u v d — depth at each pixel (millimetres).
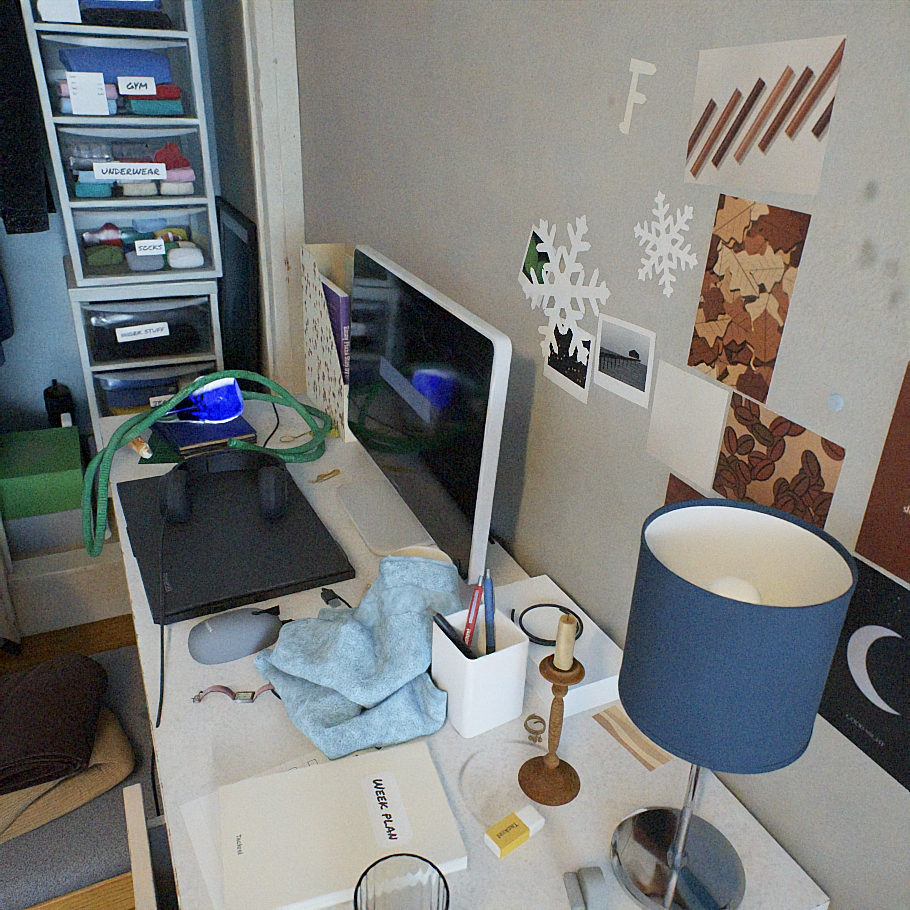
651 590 551
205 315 2723
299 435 1449
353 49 1428
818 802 697
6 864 996
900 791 620
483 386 896
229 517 1150
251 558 1059
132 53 1874
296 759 786
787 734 550
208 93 2460
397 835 696
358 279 1274
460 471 974
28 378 2572
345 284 1556
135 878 696
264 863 669
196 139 2496
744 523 628
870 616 616
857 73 561
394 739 798
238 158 2255
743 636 511
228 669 898
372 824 705
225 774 768
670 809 741
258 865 667
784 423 661
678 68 714
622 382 853
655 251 776
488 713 817
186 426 1392
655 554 626
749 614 504
